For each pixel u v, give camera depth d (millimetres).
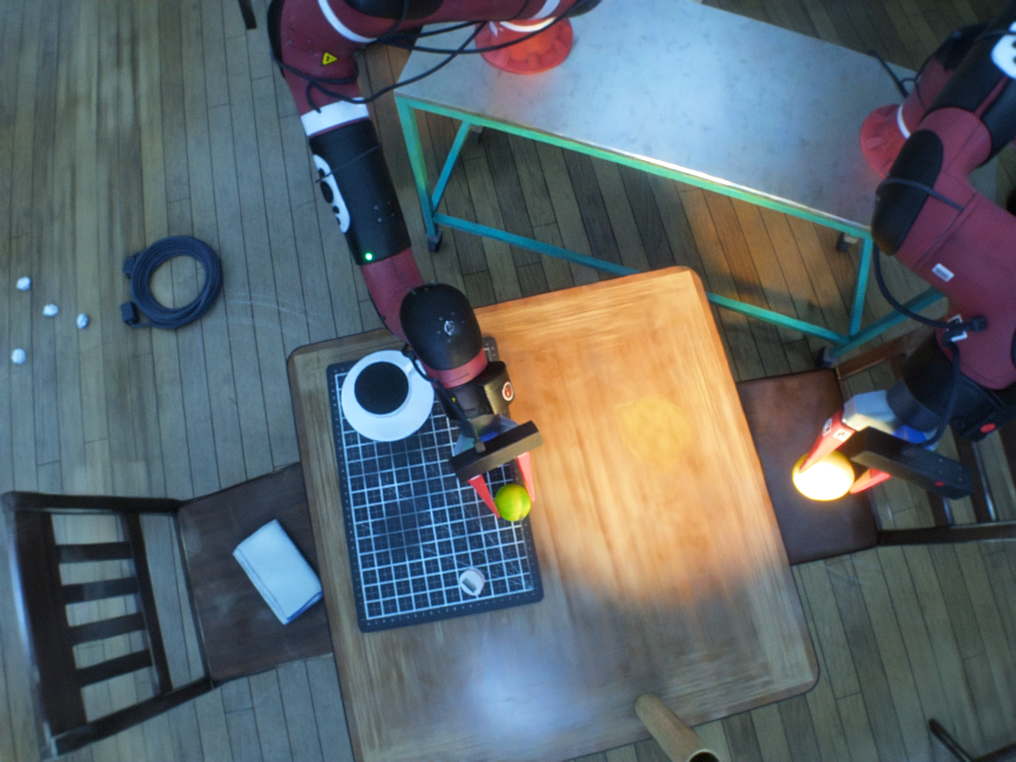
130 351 1850
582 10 905
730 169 1193
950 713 1605
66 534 1715
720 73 1249
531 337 1078
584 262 1706
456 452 872
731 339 1868
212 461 1771
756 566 986
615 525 1002
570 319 1086
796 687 940
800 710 1613
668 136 1209
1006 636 1654
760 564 987
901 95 1244
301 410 1045
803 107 1231
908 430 590
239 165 2007
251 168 2004
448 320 766
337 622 963
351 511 1001
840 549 1284
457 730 925
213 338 1861
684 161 1196
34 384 1823
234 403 1813
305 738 1593
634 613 969
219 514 1297
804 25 2166
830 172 1194
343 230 851
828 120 1224
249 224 1954
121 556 1120
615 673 947
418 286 816
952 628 1662
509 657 952
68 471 1759
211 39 2137
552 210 1968
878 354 1265
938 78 969
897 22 2181
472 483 885
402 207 1969
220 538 1285
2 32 2164
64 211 1968
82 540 1711
